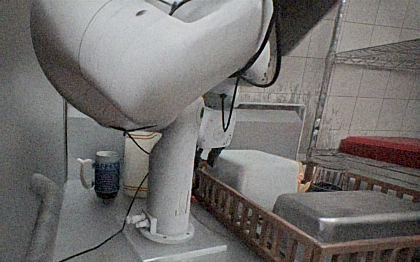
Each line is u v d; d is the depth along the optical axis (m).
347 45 1.043
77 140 0.879
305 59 1.023
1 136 0.212
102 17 0.178
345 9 1.004
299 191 0.831
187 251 0.475
